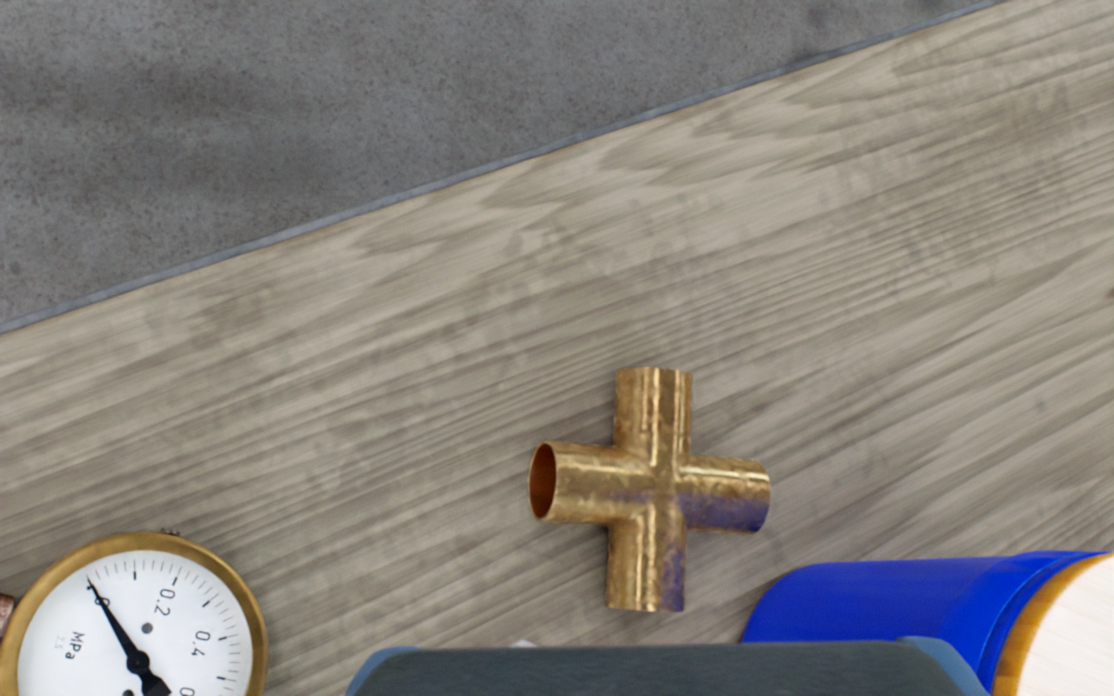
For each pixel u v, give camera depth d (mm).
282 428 328
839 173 410
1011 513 420
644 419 346
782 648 61
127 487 311
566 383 362
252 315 329
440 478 343
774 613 357
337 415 334
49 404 307
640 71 1315
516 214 363
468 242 356
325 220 342
